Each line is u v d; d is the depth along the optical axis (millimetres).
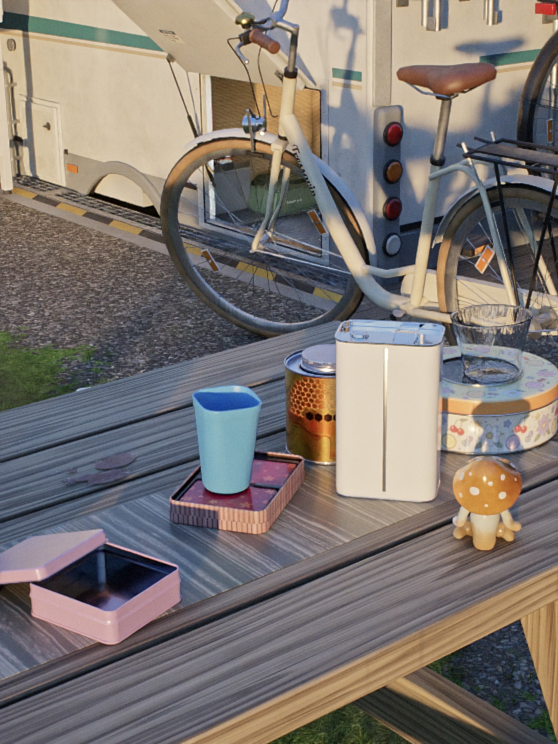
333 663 1127
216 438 1361
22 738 1035
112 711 1067
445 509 1398
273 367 1809
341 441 1410
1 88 6091
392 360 1365
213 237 5453
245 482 1396
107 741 1030
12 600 1235
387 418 1388
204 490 1407
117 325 4393
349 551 1315
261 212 5799
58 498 1439
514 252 5153
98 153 6085
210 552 1317
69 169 6301
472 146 4955
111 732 1041
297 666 1124
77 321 4440
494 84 4942
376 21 4488
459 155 4924
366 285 3718
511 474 1276
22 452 1558
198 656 1141
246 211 5831
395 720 1742
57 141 6316
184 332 4314
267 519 1354
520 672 2451
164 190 4077
